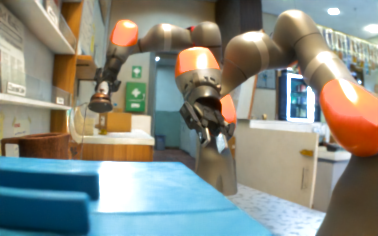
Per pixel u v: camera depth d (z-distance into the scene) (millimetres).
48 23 689
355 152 521
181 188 232
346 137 517
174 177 276
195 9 4114
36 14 609
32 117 844
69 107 1067
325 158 2034
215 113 555
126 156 1222
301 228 761
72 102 1102
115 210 165
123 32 1068
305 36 703
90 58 1171
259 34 732
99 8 2577
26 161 302
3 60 497
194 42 1208
